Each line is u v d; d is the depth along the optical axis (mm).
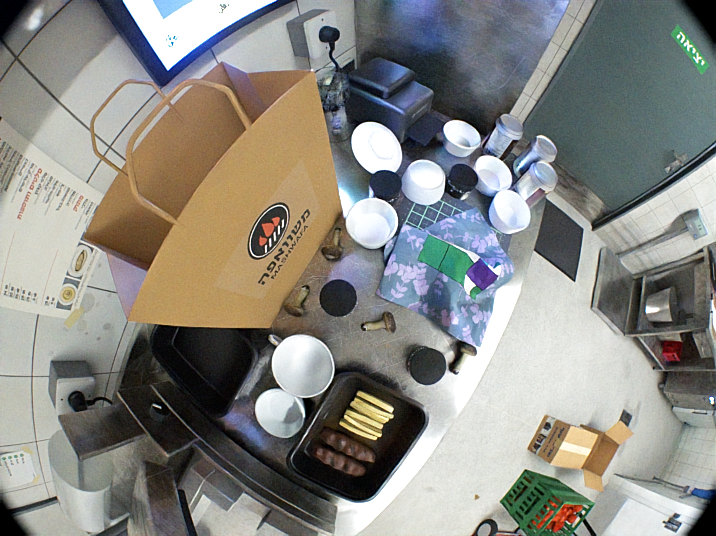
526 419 1095
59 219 141
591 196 1189
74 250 179
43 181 99
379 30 396
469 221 441
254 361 342
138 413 238
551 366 1162
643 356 1061
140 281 169
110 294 270
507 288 414
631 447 831
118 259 153
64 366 174
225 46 229
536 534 498
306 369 391
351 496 296
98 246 153
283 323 417
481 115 484
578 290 1261
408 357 382
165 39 127
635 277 1188
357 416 355
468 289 399
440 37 347
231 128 280
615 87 497
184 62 172
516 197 418
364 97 424
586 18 306
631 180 810
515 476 992
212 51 219
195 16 133
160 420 261
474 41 314
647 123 465
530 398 1127
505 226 402
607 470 831
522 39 246
